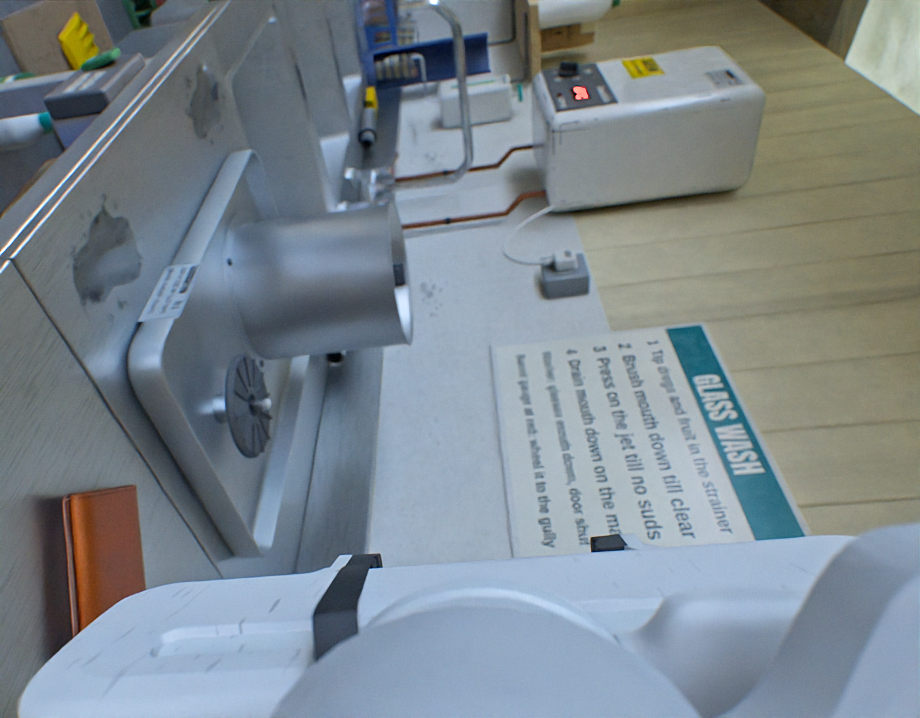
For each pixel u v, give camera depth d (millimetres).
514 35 2489
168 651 149
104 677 132
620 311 1260
